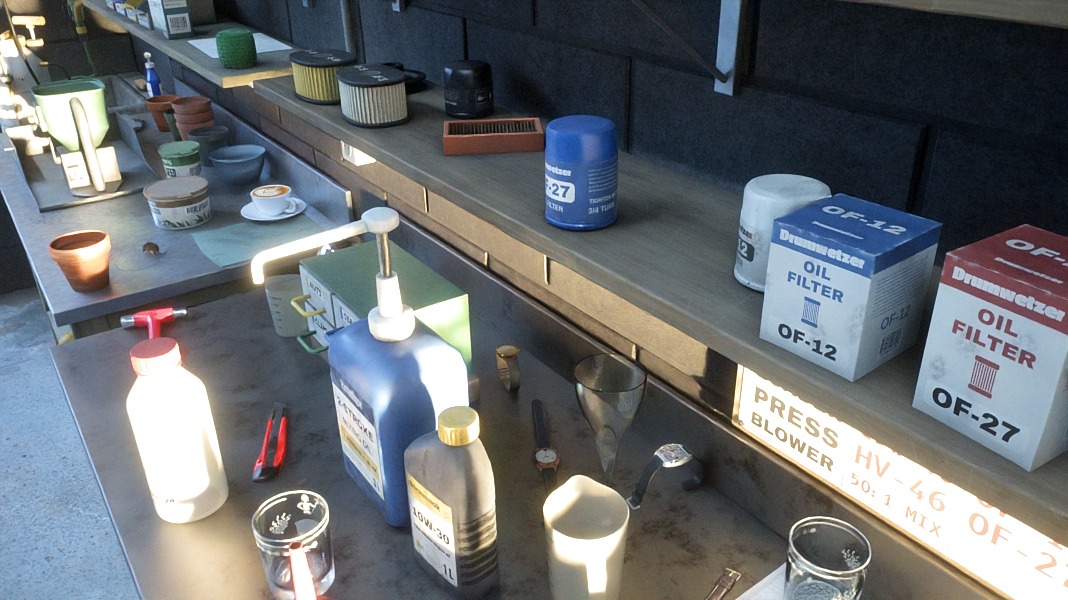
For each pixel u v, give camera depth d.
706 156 0.978
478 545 0.901
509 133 1.085
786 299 0.626
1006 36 0.671
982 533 0.801
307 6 1.815
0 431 2.735
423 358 0.978
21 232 2.013
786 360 0.629
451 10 1.366
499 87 1.302
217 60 1.810
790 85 0.860
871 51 0.770
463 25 1.341
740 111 0.917
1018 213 0.701
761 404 1.000
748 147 0.922
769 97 0.880
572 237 0.843
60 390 2.945
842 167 0.830
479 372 1.365
